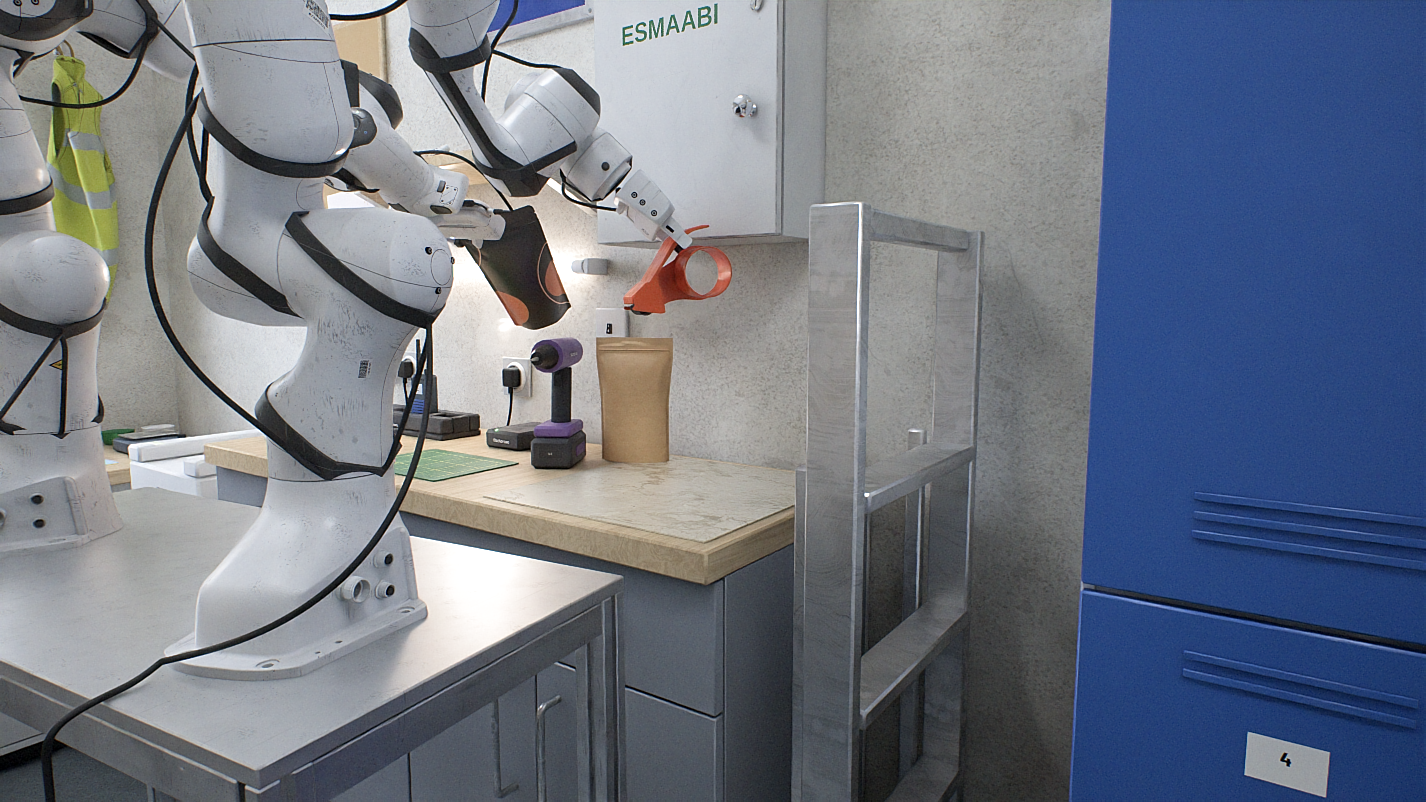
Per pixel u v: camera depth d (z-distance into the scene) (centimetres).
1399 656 55.8
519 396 175.8
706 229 125.3
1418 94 52.6
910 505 116.8
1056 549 114.4
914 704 119.5
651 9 127.4
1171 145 60.7
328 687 63.3
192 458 179.4
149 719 58.5
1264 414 58.9
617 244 138.6
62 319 96.4
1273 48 56.6
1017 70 111.5
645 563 96.2
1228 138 58.6
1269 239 57.8
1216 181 59.3
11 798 192.7
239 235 70.7
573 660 107.9
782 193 119.3
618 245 140.7
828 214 80.9
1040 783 118.7
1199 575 62.3
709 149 123.6
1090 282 108.7
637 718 102.1
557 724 110.9
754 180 119.5
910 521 117.0
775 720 106.6
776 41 115.4
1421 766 55.6
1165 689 64.3
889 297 125.2
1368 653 56.7
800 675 91.1
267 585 67.3
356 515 74.1
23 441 98.5
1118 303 63.7
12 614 78.1
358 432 74.2
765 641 103.1
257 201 70.1
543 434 136.2
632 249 153.8
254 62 64.6
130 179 259.5
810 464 84.8
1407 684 55.6
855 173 126.5
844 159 127.4
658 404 139.6
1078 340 110.2
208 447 159.7
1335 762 58.4
